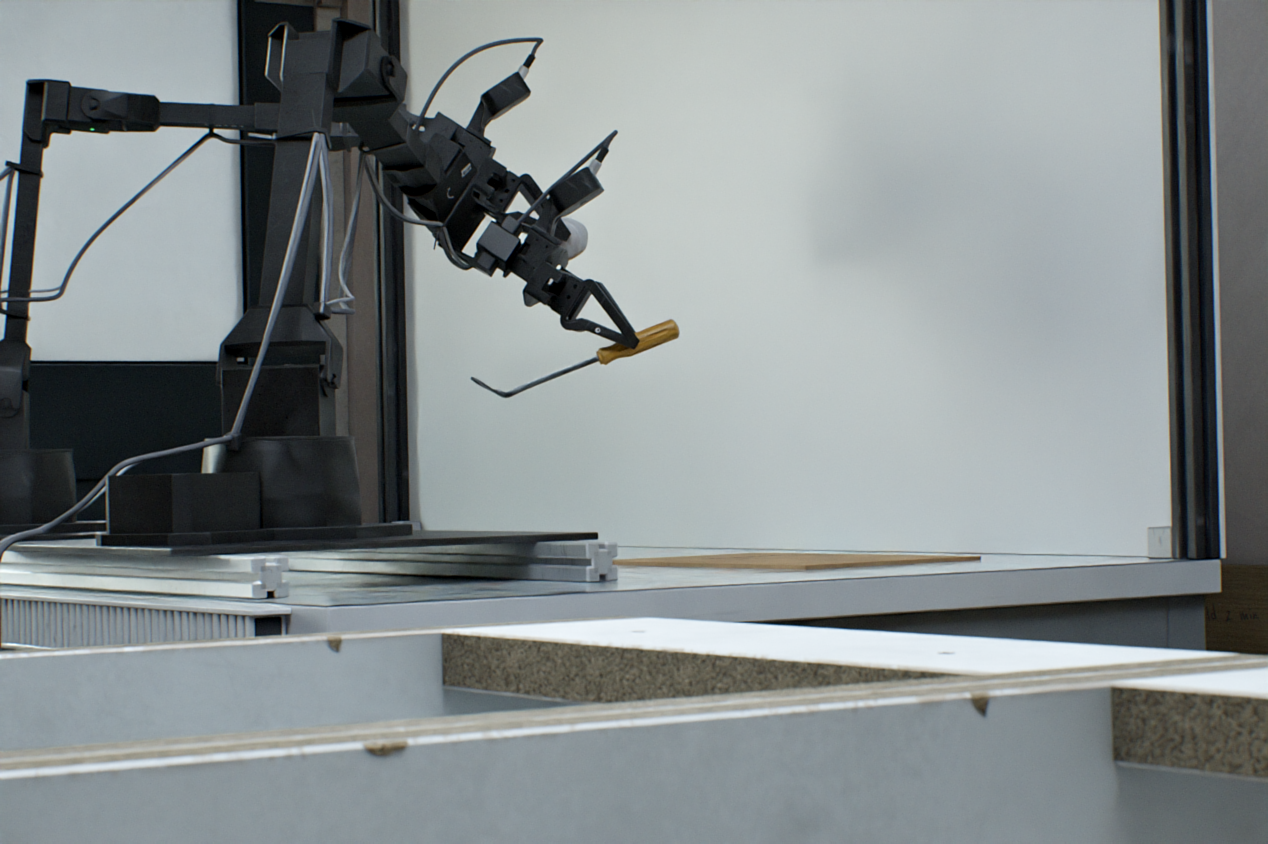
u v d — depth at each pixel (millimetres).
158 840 475
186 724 803
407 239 3451
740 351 2878
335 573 2426
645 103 3018
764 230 2842
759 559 2443
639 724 530
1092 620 2247
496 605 1905
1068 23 2469
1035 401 2509
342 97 2415
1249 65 2967
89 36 4326
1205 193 2322
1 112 4243
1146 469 2394
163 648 800
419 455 3431
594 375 3105
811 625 2078
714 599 2014
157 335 4376
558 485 3169
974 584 2161
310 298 2271
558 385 3167
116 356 4337
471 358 3325
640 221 3027
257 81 4472
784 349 2816
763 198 2843
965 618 2168
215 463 2209
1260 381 2958
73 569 2220
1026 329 2518
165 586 2065
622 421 3060
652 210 3008
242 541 2108
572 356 3142
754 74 2854
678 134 2967
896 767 564
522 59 3225
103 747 499
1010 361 2536
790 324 2808
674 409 2977
